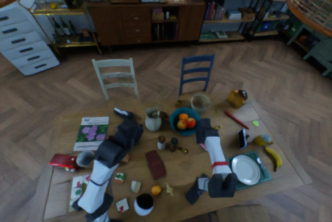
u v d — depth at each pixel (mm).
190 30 2714
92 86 2302
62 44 2487
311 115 2284
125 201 852
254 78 2673
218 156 608
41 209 819
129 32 2498
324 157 1913
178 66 2708
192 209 865
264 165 1040
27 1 2247
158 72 2581
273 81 2663
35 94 2143
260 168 1021
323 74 2824
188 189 922
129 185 911
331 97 2533
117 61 1328
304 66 2974
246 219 1103
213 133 699
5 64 2430
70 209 811
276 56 3108
